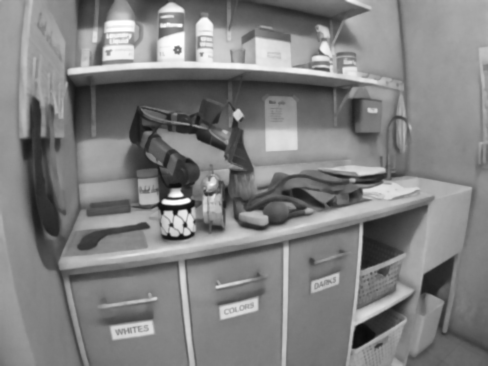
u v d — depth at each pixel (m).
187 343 0.837
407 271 1.378
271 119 1.547
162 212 0.795
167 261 0.775
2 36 0.306
